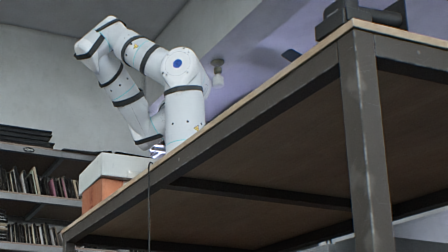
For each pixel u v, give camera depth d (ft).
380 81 3.891
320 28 4.447
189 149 4.965
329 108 4.284
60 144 16.995
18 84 16.975
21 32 17.352
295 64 3.736
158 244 8.381
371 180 3.121
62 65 17.549
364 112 3.206
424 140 4.814
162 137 7.732
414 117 4.405
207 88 6.734
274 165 5.423
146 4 16.244
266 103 4.014
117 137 17.622
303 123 4.538
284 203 6.201
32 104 16.982
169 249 8.419
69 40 17.800
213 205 6.680
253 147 5.017
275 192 6.056
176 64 6.383
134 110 7.581
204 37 15.046
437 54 3.482
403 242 3.395
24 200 13.522
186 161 4.995
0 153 14.253
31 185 14.083
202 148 4.764
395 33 3.385
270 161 5.327
